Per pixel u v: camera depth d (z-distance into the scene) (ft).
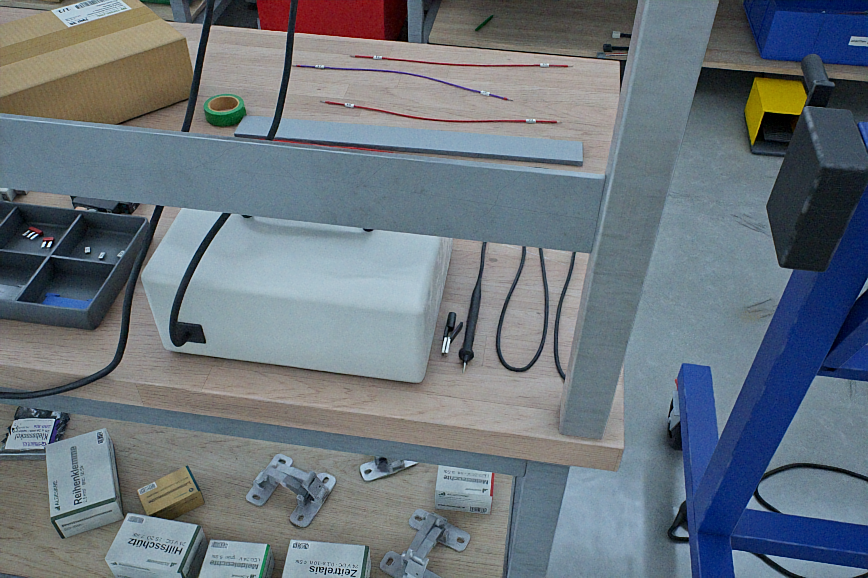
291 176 1.980
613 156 1.725
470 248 3.008
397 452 2.806
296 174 1.973
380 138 3.479
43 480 4.827
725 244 7.478
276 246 2.455
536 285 2.870
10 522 4.626
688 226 7.659
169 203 2.105
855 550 4.521
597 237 1.881
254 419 2.570
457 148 3.433
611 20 9.284
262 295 2.332
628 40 8.939
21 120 1.990
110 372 2.505
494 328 2.717
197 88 2.466
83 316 2.632
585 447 2.402
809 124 2.941
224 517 4.668
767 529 4.607
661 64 1.552
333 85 3.839
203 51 2.473
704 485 4.516
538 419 2.448
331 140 3.463
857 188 2.795
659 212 1.792
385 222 2.036
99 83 3.402
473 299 2.766
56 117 3.363
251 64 3.972
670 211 7.819
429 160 1.887
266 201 2.049
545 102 3.756
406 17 10.585
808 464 5.729
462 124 3.612
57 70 3.315
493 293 2.838
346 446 2.829
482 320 2.743
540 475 2.757
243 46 4.102
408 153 3.444
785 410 3.760
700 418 5.164
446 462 2.802
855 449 5.858
